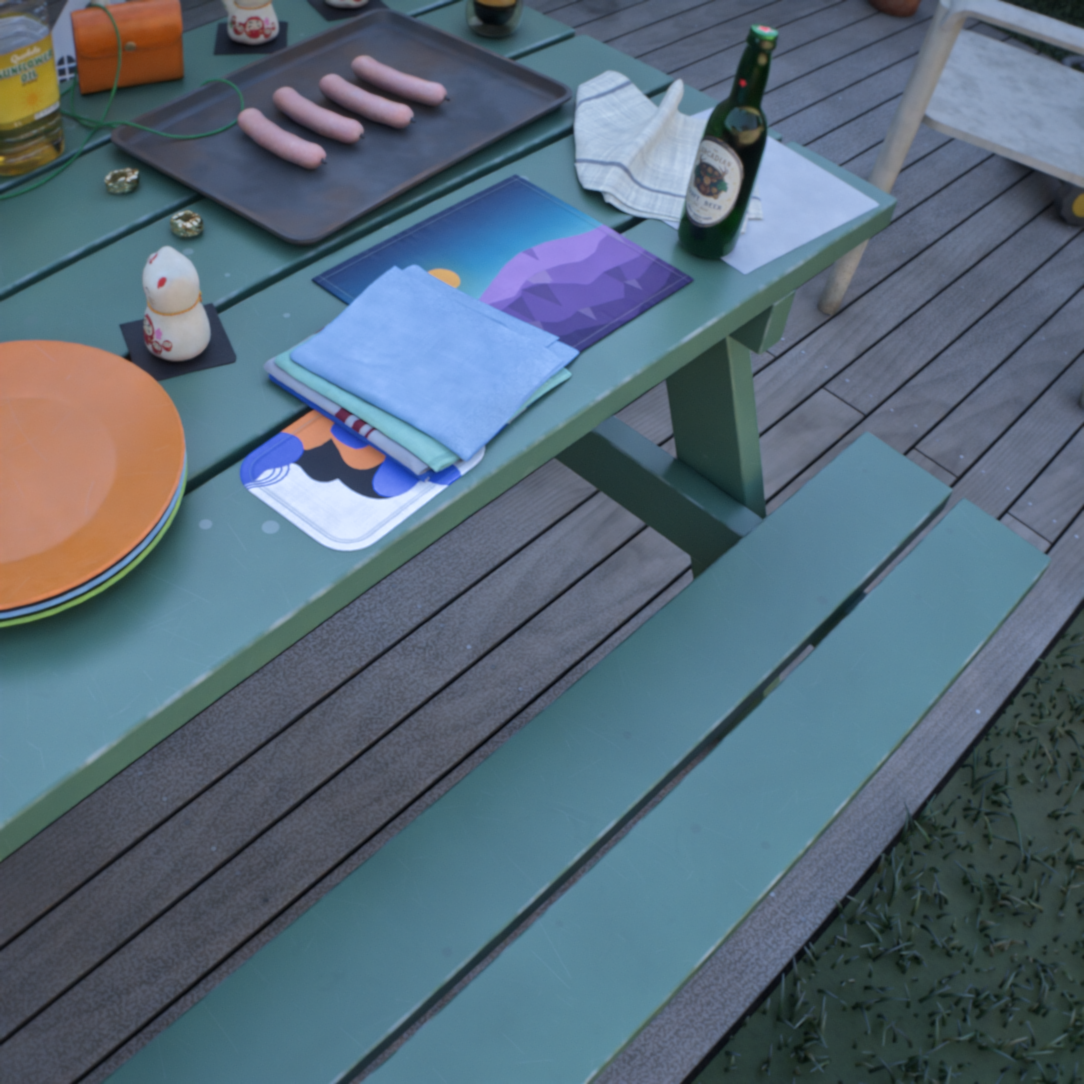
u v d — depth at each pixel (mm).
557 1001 1013
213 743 1625
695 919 1066
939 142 2718
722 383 1321
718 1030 1456
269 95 1241
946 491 1400
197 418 954
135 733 794
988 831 1647
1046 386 2221
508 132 1205
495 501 1913
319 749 1634
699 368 1331
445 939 1036
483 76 1296
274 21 1298
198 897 1498
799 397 2120
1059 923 1572
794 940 1532
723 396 1331
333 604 887
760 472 1403
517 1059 981
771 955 1518
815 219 1190
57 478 872
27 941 1440
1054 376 2240
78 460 884
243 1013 982
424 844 1086
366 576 898
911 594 1303
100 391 919
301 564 878
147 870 1511
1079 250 2518
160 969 1439
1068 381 2237
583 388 1009
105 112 1192
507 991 1014
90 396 918
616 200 1159
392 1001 1000
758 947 1523
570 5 2939
